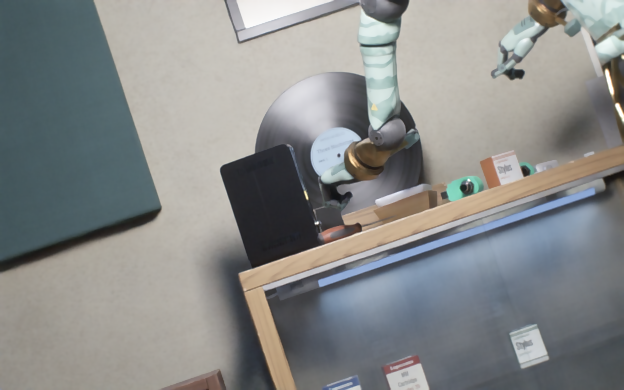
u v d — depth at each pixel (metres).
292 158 2.428
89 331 2.684
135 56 2.734
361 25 2.140
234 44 2.744
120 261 2.698
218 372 2.403
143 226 2.706
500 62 2.454
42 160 2.655
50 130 2.661
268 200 2.435
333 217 2.502
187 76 2.735
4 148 2.654
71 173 2.655
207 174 2.719
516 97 2.755
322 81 2.646
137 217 2.676
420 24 2.761
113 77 2.674
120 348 2.684
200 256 2.705
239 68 2.740
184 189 2.715
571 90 2.760
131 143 2.664
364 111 2.647
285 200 2.429
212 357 2.688
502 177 2.423
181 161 2.720
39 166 2.654
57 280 2.691
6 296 2.684
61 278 2.691
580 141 2.752
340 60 2.748
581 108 2.757
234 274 2.704
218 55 2.741
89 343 2.682
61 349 2.679
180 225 2.709
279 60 2.744
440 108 2.747
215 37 2.743
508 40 2.432
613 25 1.876
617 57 1.913
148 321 2.690
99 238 2.701
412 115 2.744
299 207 2.424
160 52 2.737
